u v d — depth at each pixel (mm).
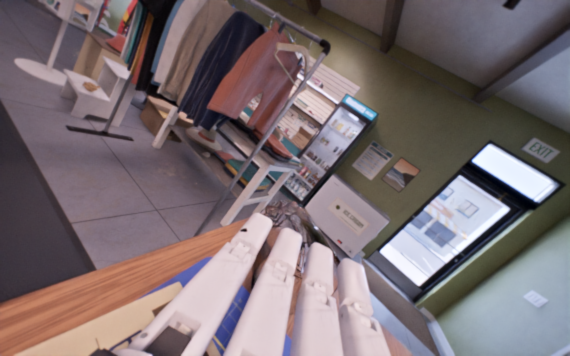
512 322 2157
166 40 1083
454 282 2979
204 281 63
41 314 97
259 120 1337
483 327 2364
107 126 1687
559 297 1984
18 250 793
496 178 2801
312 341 60
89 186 1228
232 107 1023
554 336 1805
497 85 2371
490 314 2408
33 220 904
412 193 3184
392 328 2155
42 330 93
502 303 2388
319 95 3730
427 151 3111
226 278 68
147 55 1187
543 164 2631
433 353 2274
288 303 70
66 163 1257
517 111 2727
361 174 3469
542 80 2206
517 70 2055
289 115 3954
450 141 3003
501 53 2254
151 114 2307
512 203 2829
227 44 1014
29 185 1013
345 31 3577
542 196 2665
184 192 1779
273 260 93
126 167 1569
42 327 94
